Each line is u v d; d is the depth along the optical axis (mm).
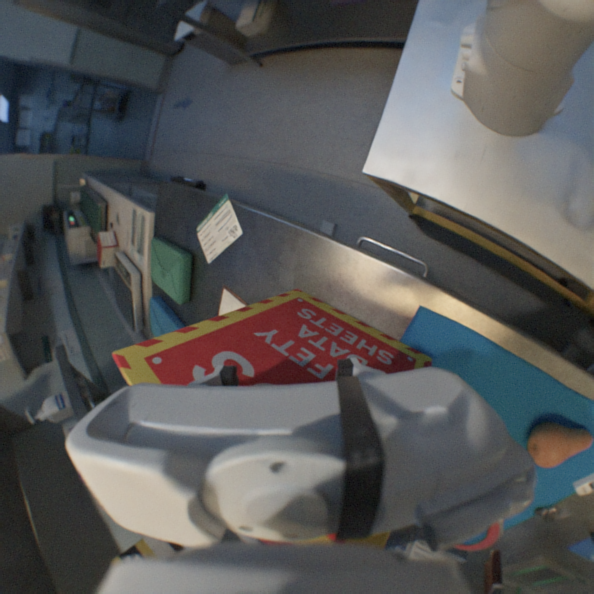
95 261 1487
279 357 233
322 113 1149
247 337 250
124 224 959
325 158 1215
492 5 75
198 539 53
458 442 60
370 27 685
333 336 296
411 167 319
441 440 64
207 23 871
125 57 1458
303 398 105
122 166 2208
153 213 775
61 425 497
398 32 632
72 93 4006
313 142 1229
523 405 222
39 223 1644
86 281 1256
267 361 223
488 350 251
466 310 264
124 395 100
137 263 916
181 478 53
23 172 1275
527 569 176
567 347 634
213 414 93
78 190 1893
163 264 625
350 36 753
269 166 1440
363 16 676
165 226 657
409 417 84
